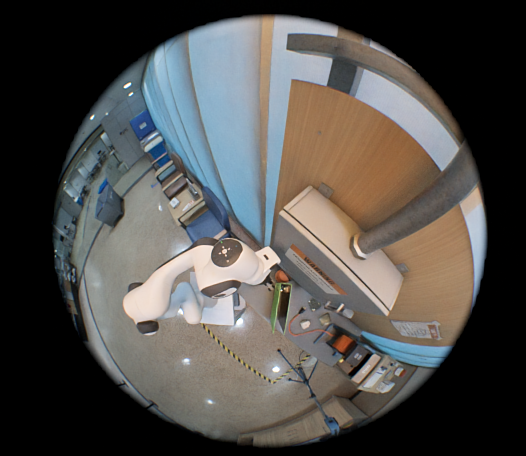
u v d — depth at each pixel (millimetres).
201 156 1080
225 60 160
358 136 138
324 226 256
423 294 160
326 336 781
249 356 1271
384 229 154
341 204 266
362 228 259
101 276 1308
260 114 322
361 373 556
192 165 1724
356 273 220
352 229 257
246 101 305
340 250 238
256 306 878
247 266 276
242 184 845
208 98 379
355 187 210
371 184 178
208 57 145
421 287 164
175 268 316
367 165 162
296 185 339
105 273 1378
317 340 754
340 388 897
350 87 88
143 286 239
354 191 218
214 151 783
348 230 256
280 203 470
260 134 398
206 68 207
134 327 1120
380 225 167
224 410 625
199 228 1473
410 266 183
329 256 234
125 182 2483
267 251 401
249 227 1588
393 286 206
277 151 414
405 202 139
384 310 186
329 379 1044
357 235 233
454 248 62
